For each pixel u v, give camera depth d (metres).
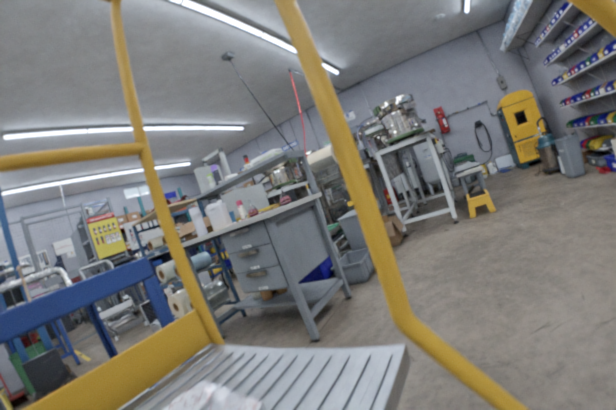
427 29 4.395
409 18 3.844
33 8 1.308
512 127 4.377
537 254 1.574
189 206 7.779
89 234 3.794
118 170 5.784
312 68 0.272
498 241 2.078
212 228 2.202
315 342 1.700
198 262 2.490
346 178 0.282
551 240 1.645
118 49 0.442
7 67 1.617
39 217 4.913
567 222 1.761
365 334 1.587
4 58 1.512
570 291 1.070
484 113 5.219
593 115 2.535
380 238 0.279
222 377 0.337
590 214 1.668
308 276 2.565
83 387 0.266
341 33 3.804
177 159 7.042
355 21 3.561
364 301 2.056
